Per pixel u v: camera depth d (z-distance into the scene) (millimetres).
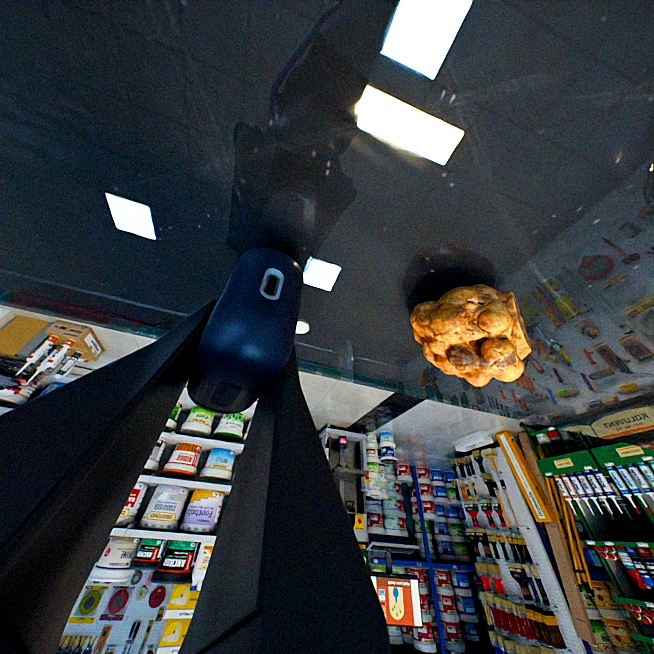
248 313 58
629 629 2427
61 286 124
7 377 1656
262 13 54
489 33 54
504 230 87
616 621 2362
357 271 105
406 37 56
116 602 2950
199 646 54
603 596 2469
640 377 150
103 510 56
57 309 131
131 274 115
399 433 3319
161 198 87
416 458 4213
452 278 104
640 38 54
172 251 104
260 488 51
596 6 51
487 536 2889
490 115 65
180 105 67
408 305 118
